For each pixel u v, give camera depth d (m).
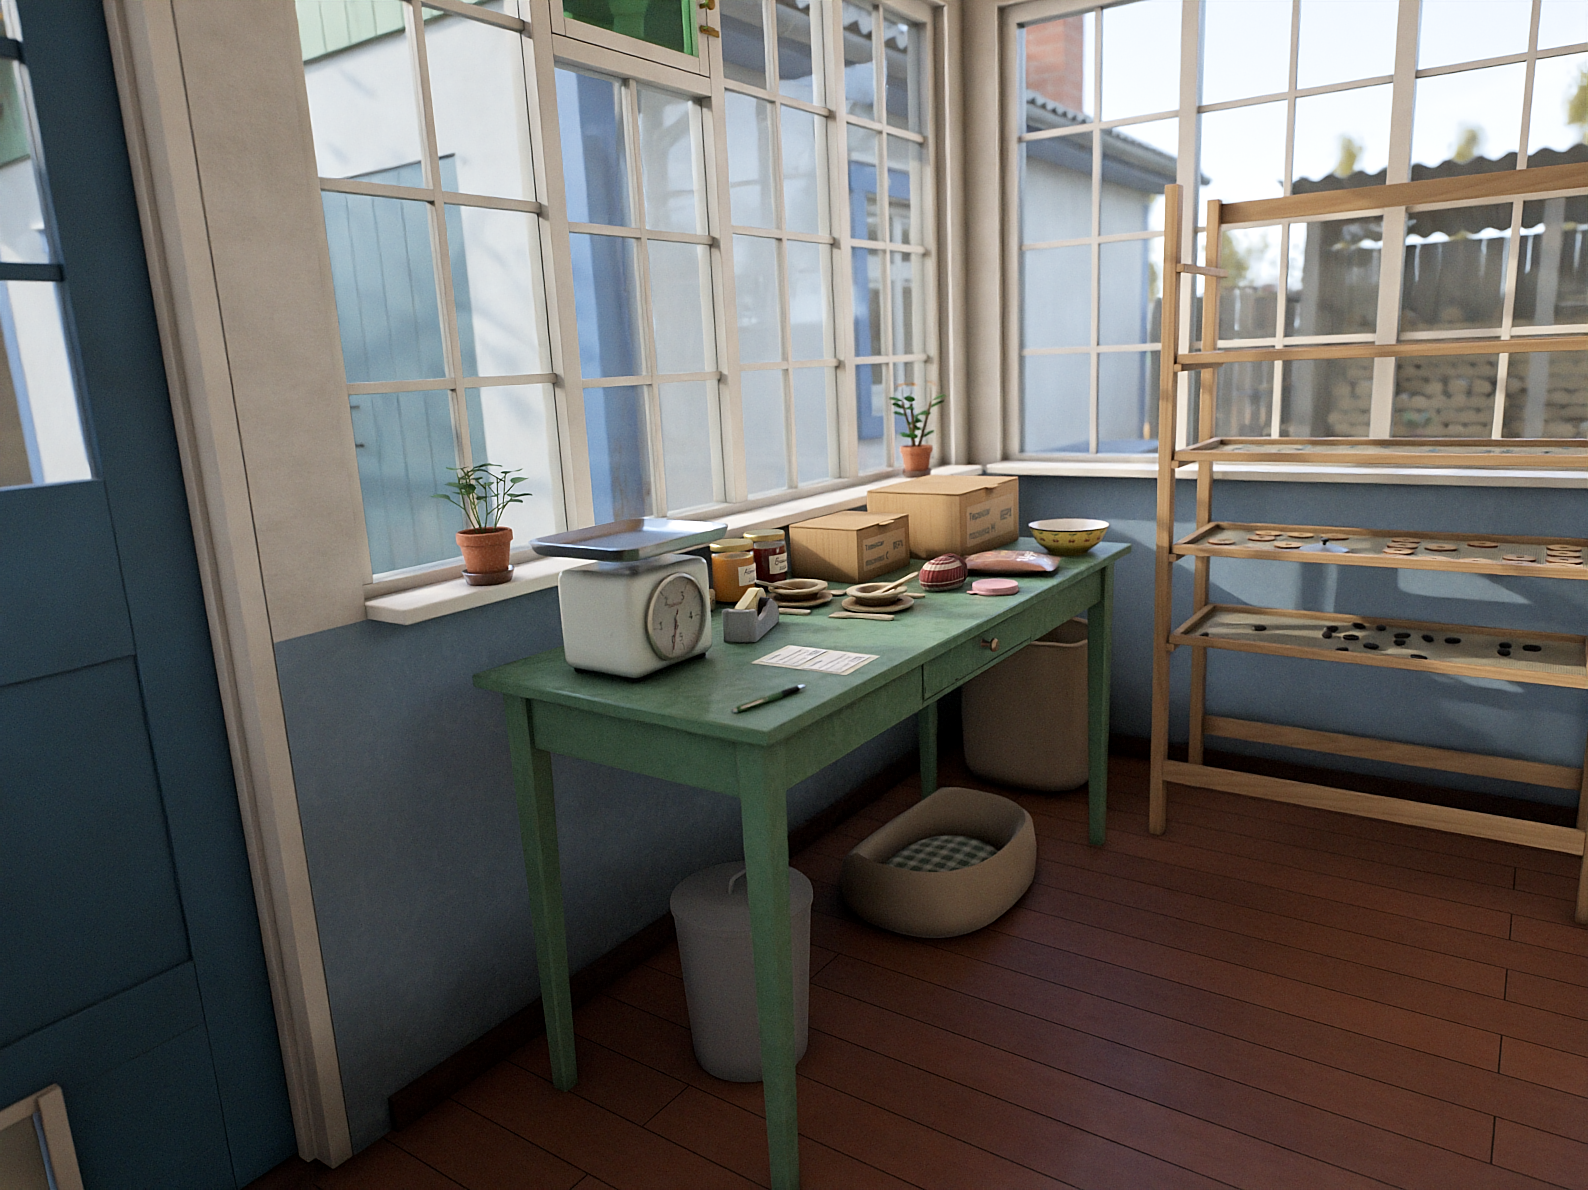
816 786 2.761
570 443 2.020
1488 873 2.435
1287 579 2.874
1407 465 2.695
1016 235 3.141
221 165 1.419
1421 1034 1.890
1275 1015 1.962
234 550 1.477
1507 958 2.105
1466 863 2.484
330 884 1.640
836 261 2.731
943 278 3.148
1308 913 2.302
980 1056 1.886
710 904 1.821
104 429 1.403
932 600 2.046
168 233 1.403
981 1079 1.827
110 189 1.385
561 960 1.803
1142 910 2.345
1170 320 2.429
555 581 1.839
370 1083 1.729
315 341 1.547
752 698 1.505
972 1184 1.598
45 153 1.323
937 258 3.135
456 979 1.855
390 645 1.691
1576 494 2.480
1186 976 2.095
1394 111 2.561
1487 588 2.618
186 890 1.540
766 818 1.440
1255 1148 1.643
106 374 1.399
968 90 3.095
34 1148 1.422
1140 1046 1.893
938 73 3.031
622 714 1.511
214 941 1.580
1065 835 2.720
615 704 1.516
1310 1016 1.954
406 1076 1.786
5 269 1.308
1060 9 2.943
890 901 2.269
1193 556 3.002
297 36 1.527
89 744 1.427
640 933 2.230
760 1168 1.649
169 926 1.533
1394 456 2.237
